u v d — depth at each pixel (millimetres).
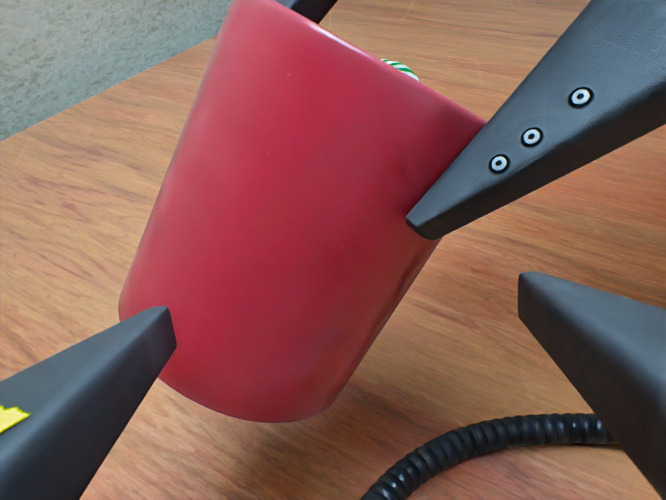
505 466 237
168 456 250
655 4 87
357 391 272
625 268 331
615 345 66
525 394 265
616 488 227
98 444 73
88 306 331
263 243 109
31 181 454
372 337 139
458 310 311
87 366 77
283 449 249
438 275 335
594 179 409
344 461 243
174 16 748
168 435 258
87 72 649
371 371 281
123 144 498
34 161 482
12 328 320
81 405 70
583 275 328
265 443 252
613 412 66
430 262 345
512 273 333
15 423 62
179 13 754
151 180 444
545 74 96
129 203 419
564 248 348
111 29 661
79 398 70
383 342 296
